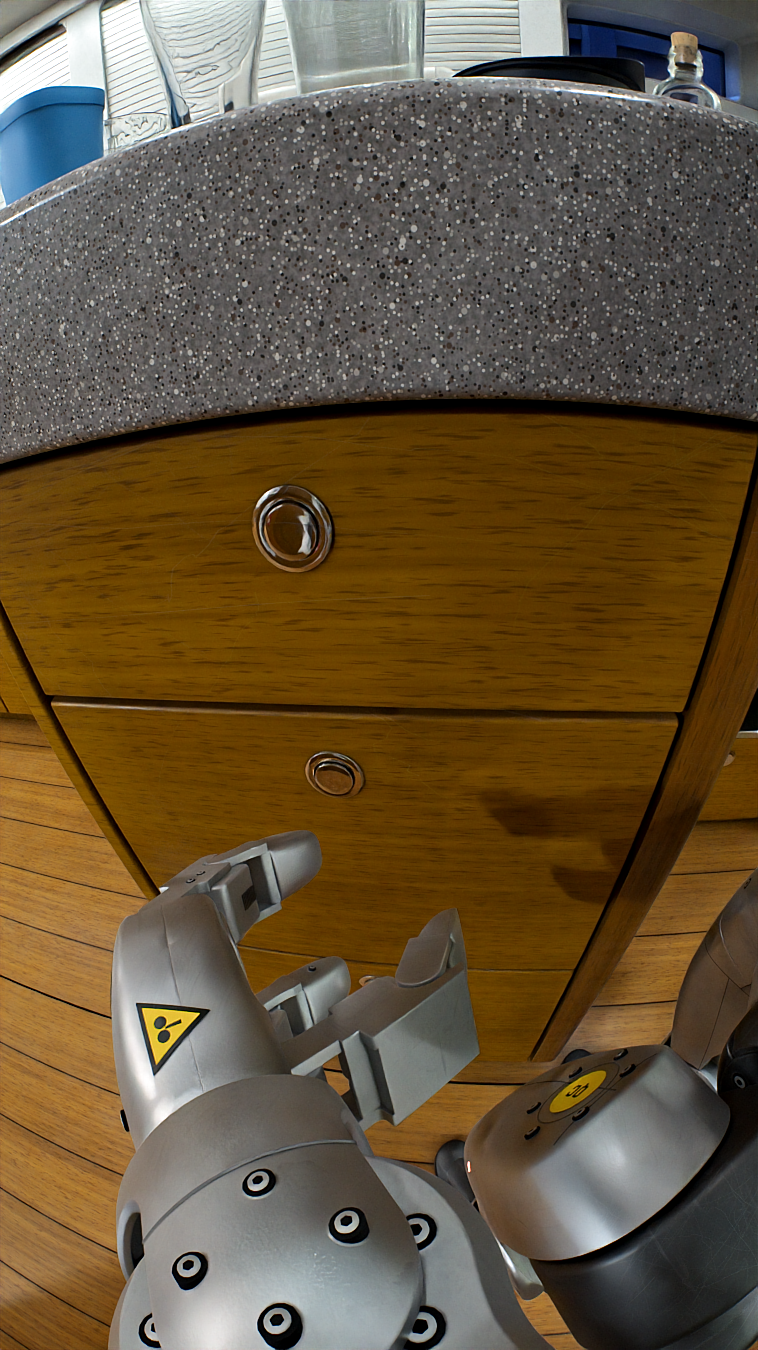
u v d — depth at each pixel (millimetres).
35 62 507
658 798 303
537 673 254
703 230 123
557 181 124
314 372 169
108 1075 715
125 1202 60
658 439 180
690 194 117
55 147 170
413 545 222
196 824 370
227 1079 85
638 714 269
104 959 873
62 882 995
